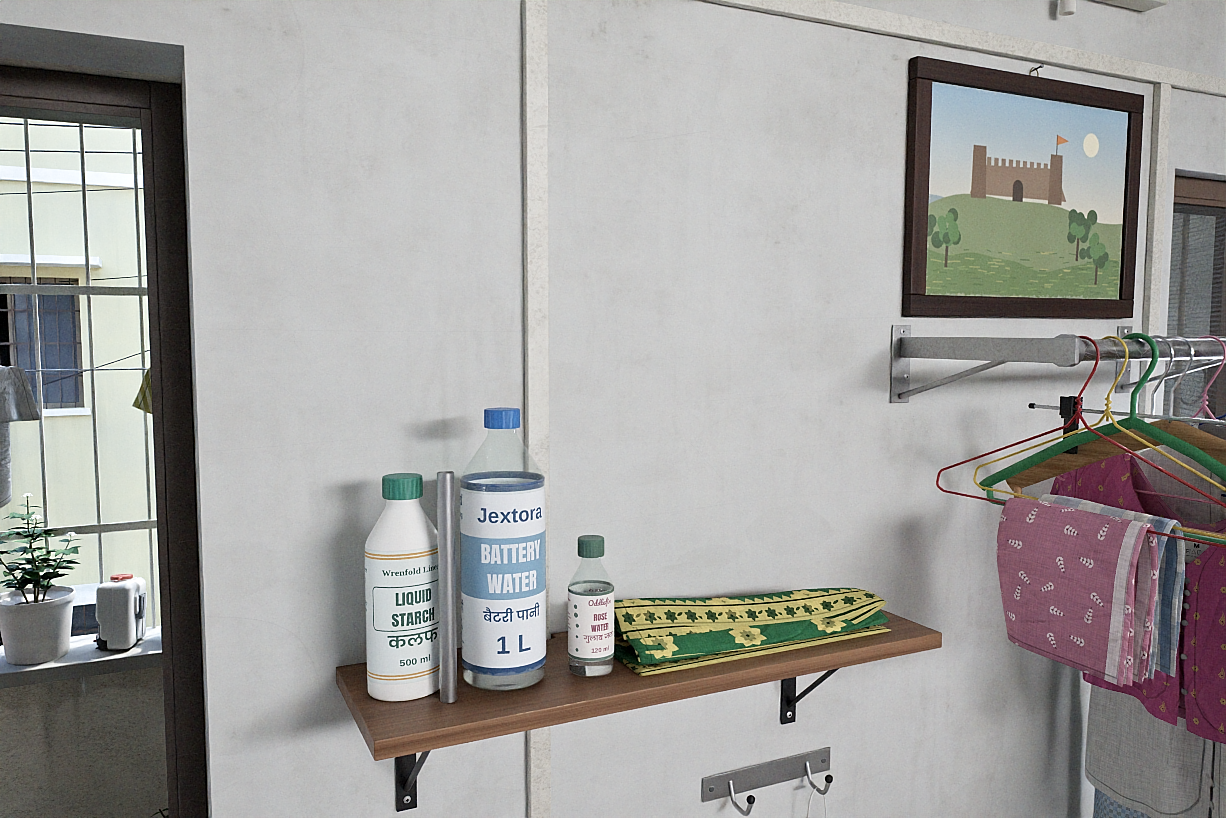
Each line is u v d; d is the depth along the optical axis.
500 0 0.956
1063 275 1.342
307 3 0.874
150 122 0.948
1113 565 0.976
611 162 1.025
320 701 0.929
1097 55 1.336
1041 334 1.346
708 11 1.064
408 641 0.836
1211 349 1.106
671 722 1.115
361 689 0.872
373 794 0.960
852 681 1.237
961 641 1.321
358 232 0.911
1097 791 1.427
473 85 0.950
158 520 0.979
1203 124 1.472
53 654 2.340
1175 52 1.429
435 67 0.932
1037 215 1.309
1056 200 1.323
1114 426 1.086
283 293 0.884
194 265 0.849
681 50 1.052
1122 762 1.309
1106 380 1.416
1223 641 1.112
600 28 1.007
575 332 1.021
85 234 2.448
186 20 0.831
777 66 1.111
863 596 1.051
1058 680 1.420
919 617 1.282
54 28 0.788
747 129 1.099
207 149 0.846
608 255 1.032
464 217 0.956
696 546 1.112
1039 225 1.312
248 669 0.896
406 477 0.842
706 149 1.076
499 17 0.957
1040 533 1.056
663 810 1.120
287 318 0.888
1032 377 1.344
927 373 1.254
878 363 1.215
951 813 1.339
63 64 0.891
